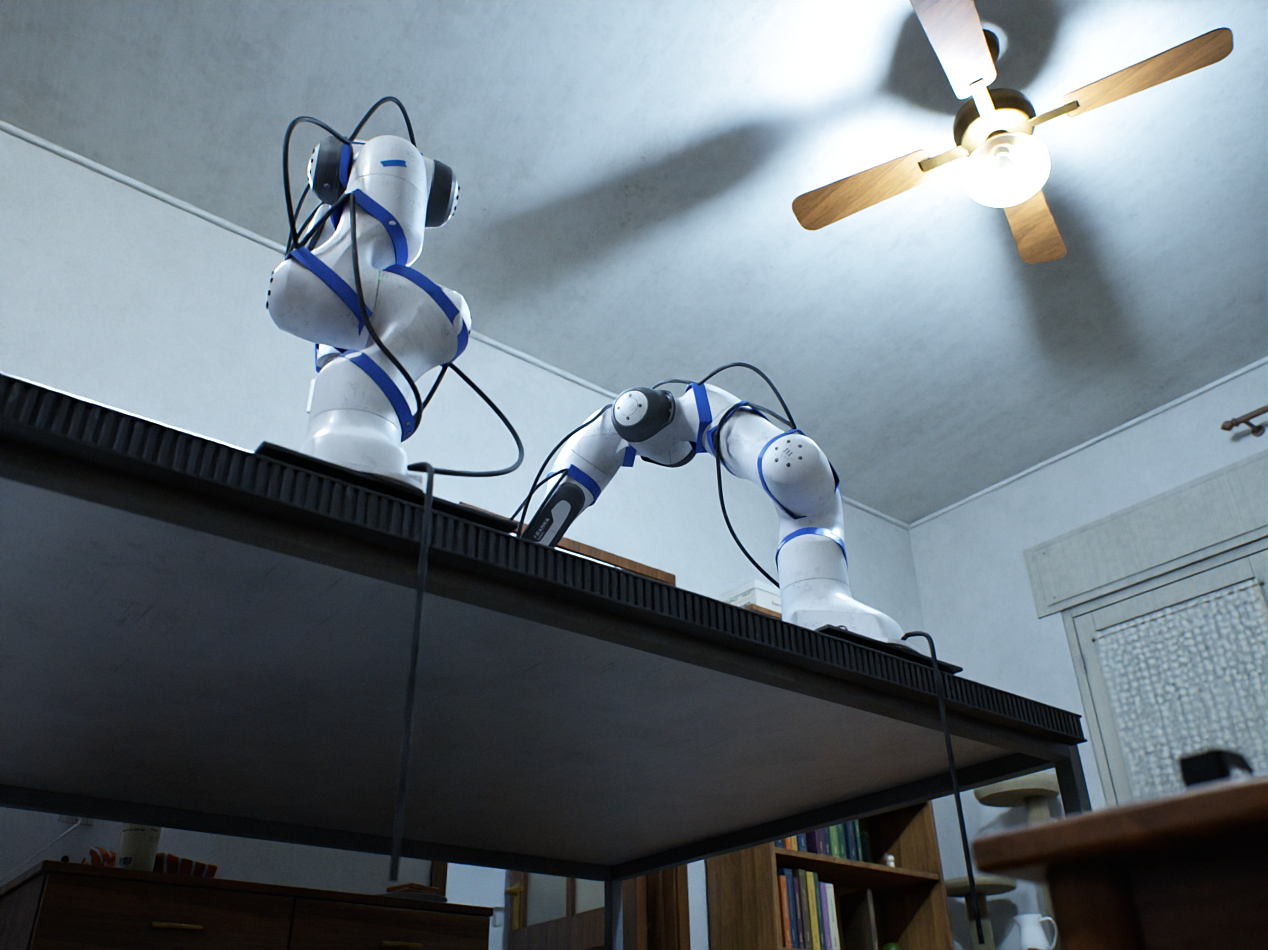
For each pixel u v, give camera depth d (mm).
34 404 910
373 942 2350
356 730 1667
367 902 2388
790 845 3521
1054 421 4550
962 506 5131
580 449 2005
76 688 1486
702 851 2374
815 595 1658
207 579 1194
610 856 2517
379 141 1494
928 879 3881
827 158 3271
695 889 3569
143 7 2789
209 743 1712
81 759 1777
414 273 1393
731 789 2010
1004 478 4957
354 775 1885
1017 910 4283
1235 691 3896
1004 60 2972
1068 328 4005
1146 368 4231
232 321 3335
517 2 2795
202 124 3122
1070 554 4572
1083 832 554
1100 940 553
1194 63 2587
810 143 3219
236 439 3174
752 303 3853
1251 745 3796
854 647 1461
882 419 4516
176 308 3228
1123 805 544
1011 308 3900
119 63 2936
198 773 1859
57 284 3018
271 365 3359
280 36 2872
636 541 4075
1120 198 3432
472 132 3164
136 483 978
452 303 1389
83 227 3142
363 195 1424
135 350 3086
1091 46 2935
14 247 2981
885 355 4132
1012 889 4210
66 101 3043
